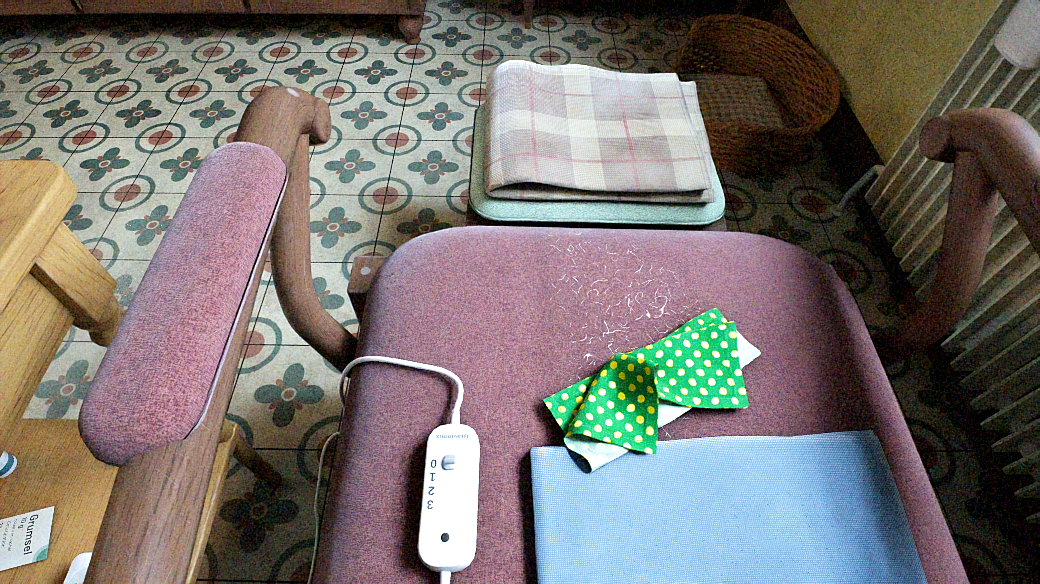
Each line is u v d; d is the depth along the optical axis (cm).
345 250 115.4
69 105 142.9
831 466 44.4
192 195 33.8
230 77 151.5
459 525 39.8
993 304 76.7
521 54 161.8
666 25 174.6
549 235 61.2
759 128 117.9
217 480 66.5
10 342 38.1
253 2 148.6
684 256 59.4
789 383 50.4
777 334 53.5
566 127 84.3
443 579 38.5
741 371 49.5
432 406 47.9
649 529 41.8
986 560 82.2
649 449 44.8
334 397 95.7
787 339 53.1
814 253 118.7
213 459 28.1
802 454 45.1
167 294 29.2
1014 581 80.4
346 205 123.2
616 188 78.8
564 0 182.3
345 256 114.5
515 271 57.5
